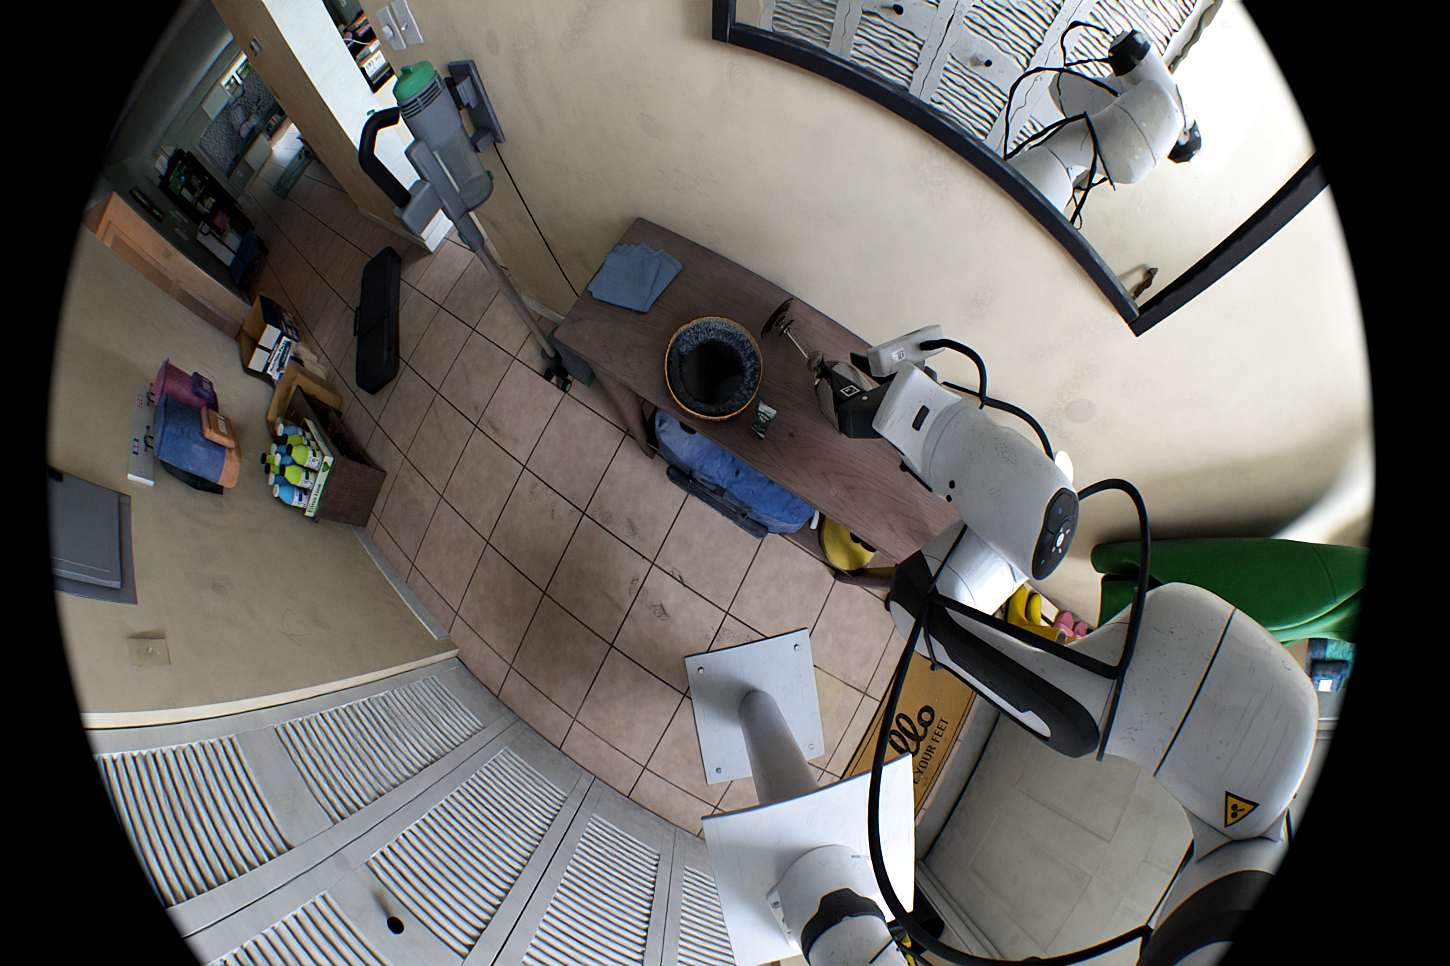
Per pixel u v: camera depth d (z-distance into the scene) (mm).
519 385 1430
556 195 709
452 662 1154
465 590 1273
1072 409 393
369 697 683
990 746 1118
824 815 437
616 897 665
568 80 413
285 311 1376
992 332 415
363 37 701
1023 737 975
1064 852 501
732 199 509
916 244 394
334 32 408
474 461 1368
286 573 665
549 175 654
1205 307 131
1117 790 453
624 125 465
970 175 275
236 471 558
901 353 337
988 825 873
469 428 1394
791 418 575
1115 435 351
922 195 334
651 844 943
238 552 497
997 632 224
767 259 584
